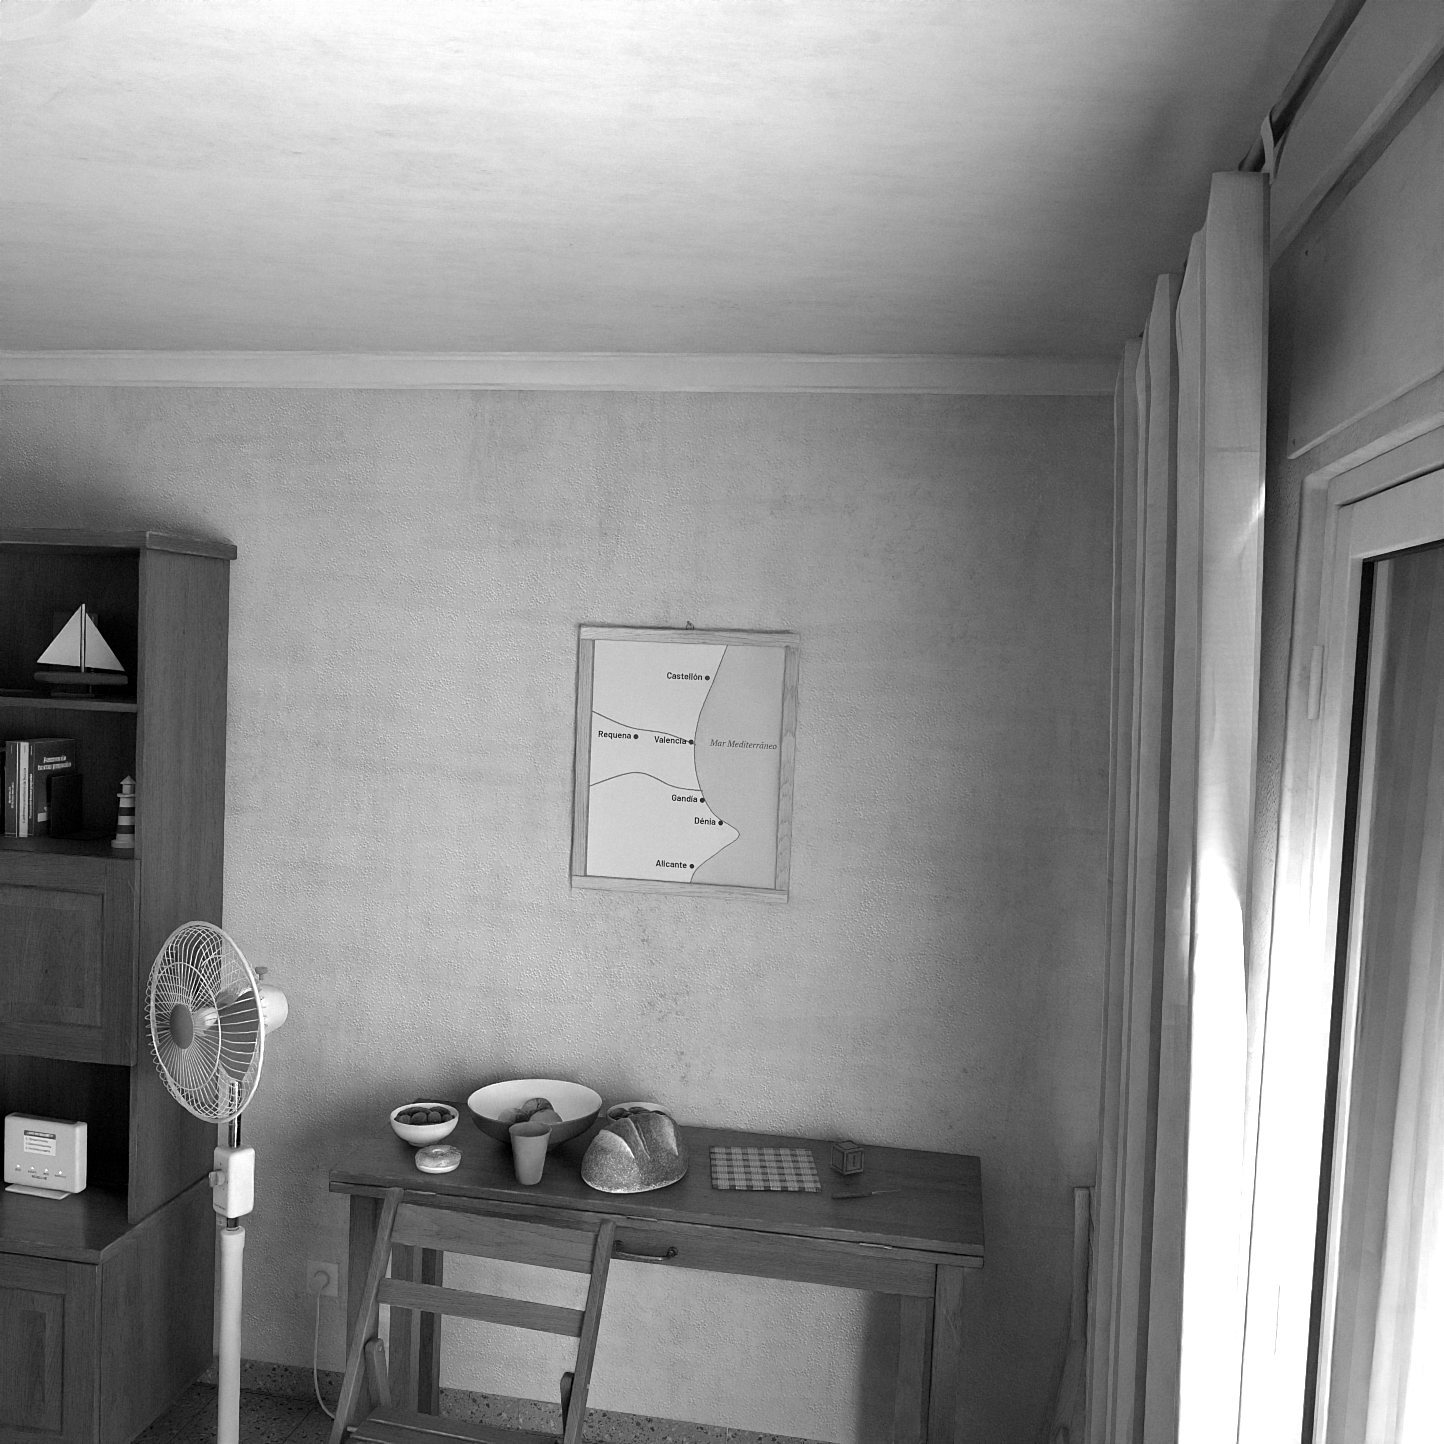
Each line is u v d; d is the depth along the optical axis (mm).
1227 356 1403
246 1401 3246
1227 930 1439
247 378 3159
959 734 2932
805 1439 3067
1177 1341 1485
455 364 3047
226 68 1543
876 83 1509
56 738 3210
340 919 3205
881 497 2936
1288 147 1596
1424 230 1220
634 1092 3100
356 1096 3220
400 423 3117
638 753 3053
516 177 1865
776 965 3028
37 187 1996
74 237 2247
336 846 3197
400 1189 2532
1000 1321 2981
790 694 2969
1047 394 2860
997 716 2916
